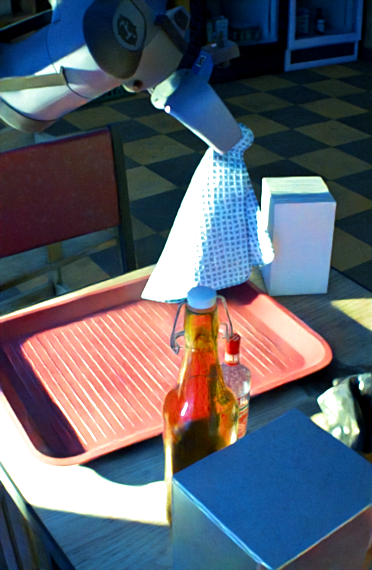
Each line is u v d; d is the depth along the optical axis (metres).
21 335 0.997
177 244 1.018
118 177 1.488
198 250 1.012
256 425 0.850
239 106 4.192
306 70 4.898
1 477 0.806
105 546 0.700
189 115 0.823
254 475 0.553
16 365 0.941
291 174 3.352
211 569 0.553
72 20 0.712
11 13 4.059
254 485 0.544
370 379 0.827
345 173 3.371
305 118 4.025
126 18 0.734
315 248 1.048
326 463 0.562
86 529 0.718
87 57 0.710
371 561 0.678
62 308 1.030
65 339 0.990
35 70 0.737
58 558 0.699
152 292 1.058
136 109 4.152
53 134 3.826
